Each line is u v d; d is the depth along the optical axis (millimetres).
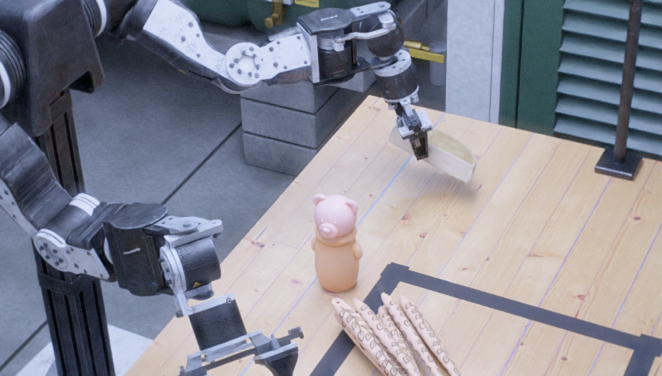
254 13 3235
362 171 2113
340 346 1785
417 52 3105
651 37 2592
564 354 1759
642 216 1995
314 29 1866
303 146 3454
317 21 1886
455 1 2725
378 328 1732
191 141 3669
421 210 2025
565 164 2111
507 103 2803
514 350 1768
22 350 3003
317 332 1809
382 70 1951
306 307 1852
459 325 1812
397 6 3453
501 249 1942
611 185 2061
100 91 3898
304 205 2045
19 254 3287
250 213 3393
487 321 1816
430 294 1866
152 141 3675
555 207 2020
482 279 1889
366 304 1853
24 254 3286
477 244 1953
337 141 2184
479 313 1830
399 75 1949
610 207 2016
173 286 1498
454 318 1824
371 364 1755
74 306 1925
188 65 1830
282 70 1853
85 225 1595
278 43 1853
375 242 1965
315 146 3428
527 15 2672
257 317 1838
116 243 1554
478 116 2851
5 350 3005
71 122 1803
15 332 3053
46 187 1643
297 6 3163
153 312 3095
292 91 3362
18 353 2997
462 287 1875
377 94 3725
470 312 1833
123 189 3496
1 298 3153
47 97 1692
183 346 1795
